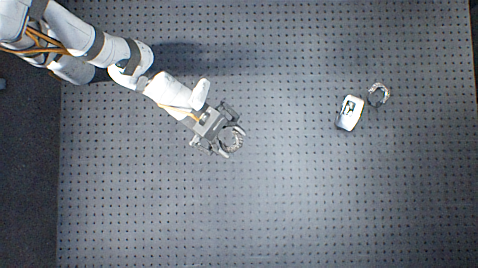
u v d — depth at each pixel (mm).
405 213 1419
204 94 1070
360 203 1423
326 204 1423
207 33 1489
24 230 2258
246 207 1422
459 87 1467
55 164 2297
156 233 1413
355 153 1442
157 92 1058
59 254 1405
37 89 2343
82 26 890
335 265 1401
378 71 1473
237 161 1439
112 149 1444
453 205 1422
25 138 2313
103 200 1425
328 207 1422
